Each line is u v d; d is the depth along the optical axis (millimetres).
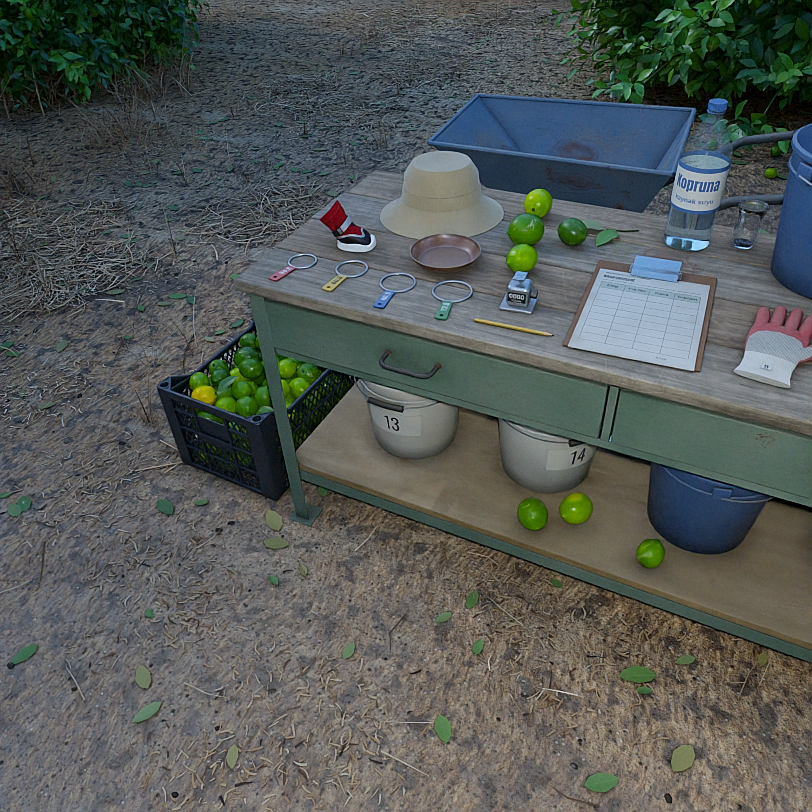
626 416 1254
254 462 1950
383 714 1540
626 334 1260
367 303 1386
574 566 1574
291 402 1997
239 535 1937
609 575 1538
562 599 1739
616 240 1540
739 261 1448
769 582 1496
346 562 1853
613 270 1434
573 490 1717
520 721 1515
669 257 1470
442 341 1319
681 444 1236
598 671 1594
